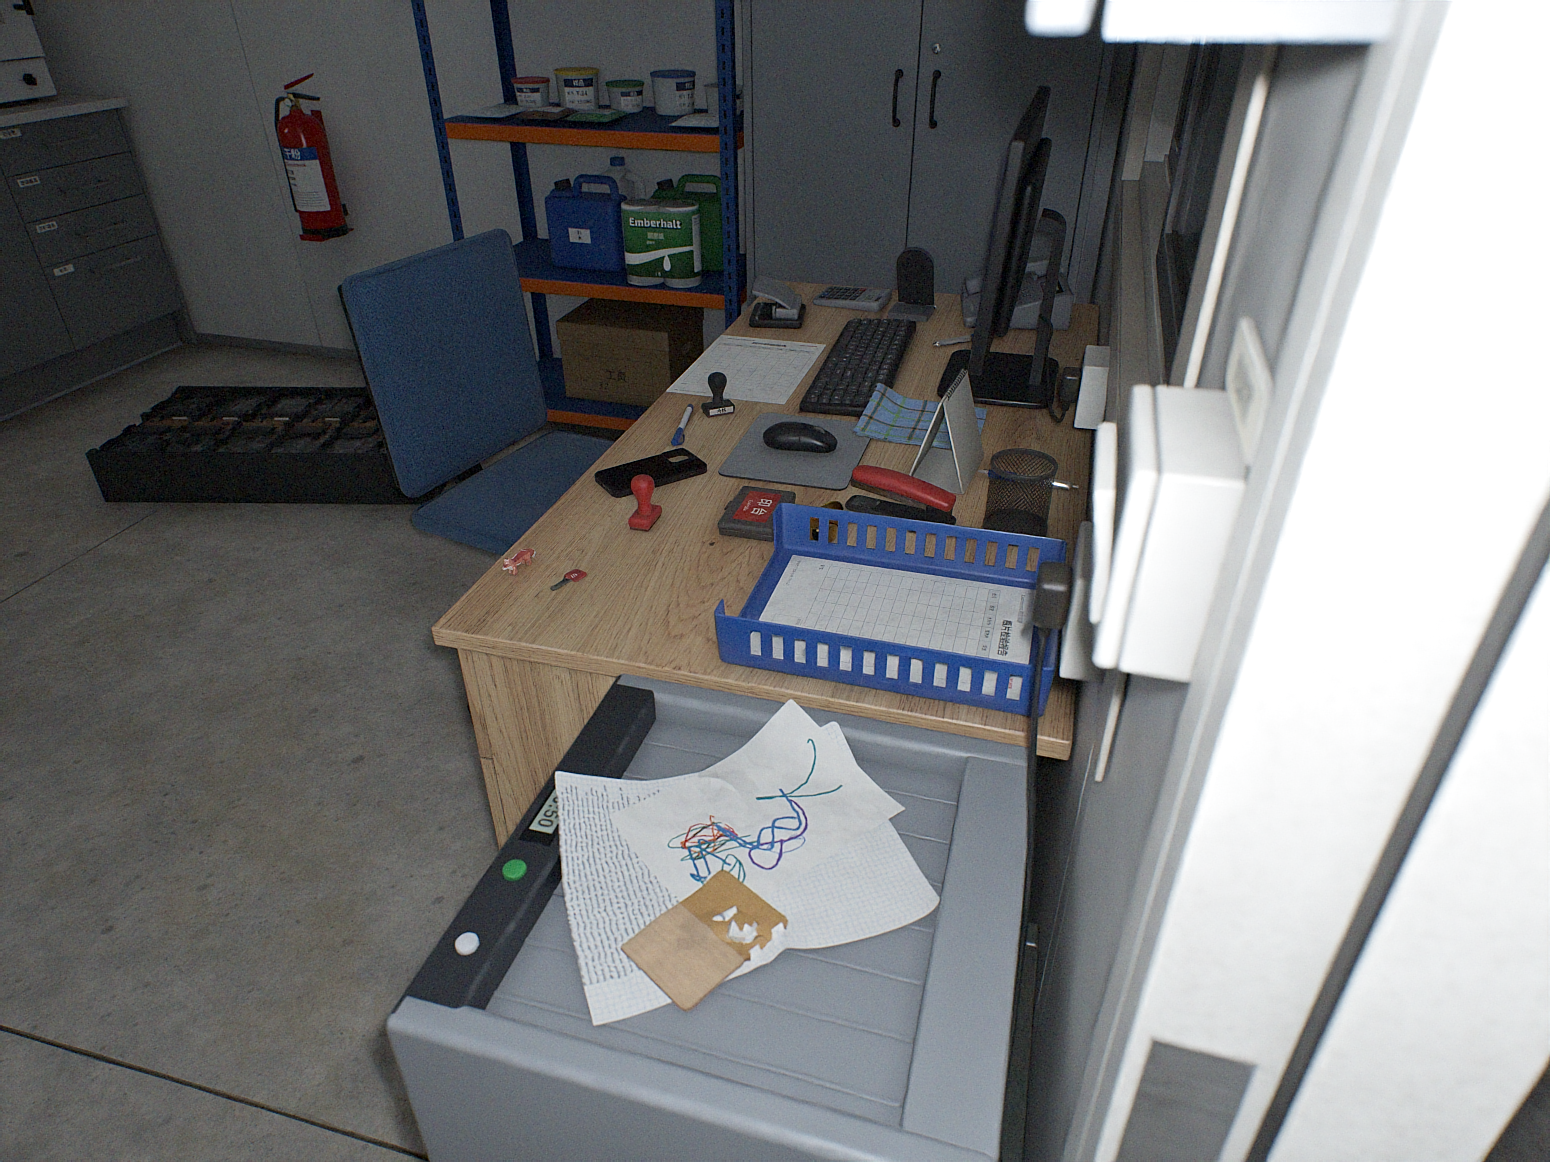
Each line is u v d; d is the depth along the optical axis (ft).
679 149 9.017
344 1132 4.679
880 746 3.023
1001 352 6.017
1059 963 2.674
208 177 12.280
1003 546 3.899
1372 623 0.910
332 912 5.686
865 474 4.352
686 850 2.760
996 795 2.815
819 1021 2.338
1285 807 1.038
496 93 10.741
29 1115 4.754
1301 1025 1.189
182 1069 4.924
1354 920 1.068
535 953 2.499
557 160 10.928
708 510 4.478
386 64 10.922
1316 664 0.946
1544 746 0.873
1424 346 0.783
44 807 6.399
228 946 5.508
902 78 8.210
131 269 12.461
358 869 5.943
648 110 10.102
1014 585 3.922
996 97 8.090
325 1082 4.855
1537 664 0.838
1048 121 8.075
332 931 5.579
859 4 8.027
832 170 8.730
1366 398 0.814
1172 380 1.893
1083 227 8.403
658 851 2.758
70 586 8.548
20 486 10.090
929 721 3.299
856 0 8.019
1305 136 1.201
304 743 6.870
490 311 6.796
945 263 8.865
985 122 8.204
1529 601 0.819
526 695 3.828
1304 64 1.278
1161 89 5.787
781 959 2.479
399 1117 4.708
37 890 5.850
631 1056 2.166
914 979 2.422
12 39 11.046
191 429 10.048
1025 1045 3.031
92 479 10.214
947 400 4.432
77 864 6.006
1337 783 1.006
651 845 2.774
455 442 6.720
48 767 6.703
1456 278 0.755
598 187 10.435
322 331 12.984
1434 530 0.853
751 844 2.776
